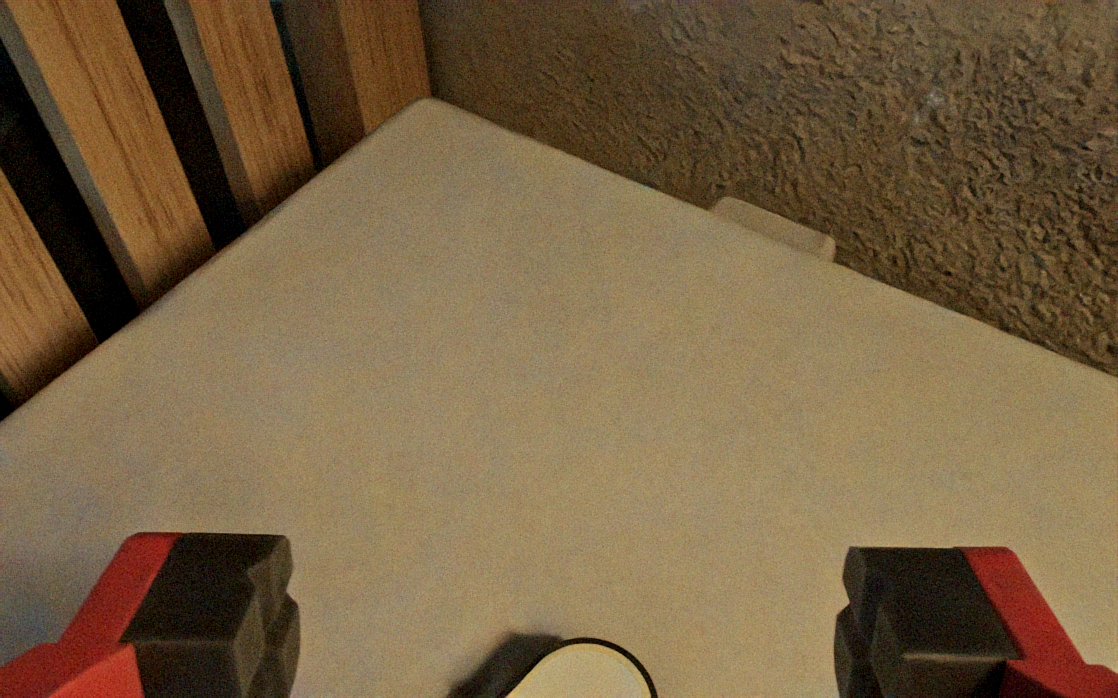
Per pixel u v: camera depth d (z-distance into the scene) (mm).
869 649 100
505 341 402
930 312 404
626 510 351
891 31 460
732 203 479
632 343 399
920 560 97
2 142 529
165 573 96
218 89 554
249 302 421
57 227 573
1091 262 476
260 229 450
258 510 357
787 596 328
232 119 569
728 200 480
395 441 373
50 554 349
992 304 517
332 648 323
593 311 411
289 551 104
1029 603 92
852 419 372
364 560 342
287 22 599
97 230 617
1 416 571
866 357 390
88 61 483
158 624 90
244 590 93
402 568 340
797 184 540
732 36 504
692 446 367
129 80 505
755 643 319
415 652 321
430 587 335
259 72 571
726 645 318
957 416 371
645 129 585
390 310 415
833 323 402
